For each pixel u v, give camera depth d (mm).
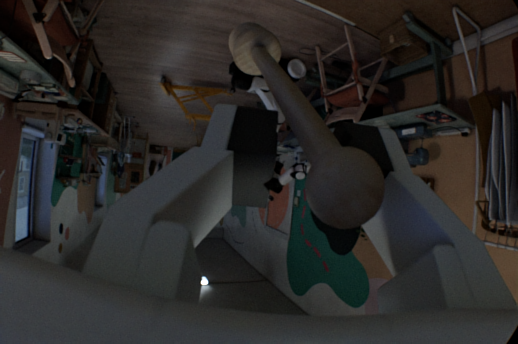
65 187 3184
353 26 1692
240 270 4833
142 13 1697
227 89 3507
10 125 1642
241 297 3599
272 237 4450
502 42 1226
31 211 2496
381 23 1562
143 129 7362
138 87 3549
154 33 2028
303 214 3614
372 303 2159
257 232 5097
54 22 929
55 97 1551
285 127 2929
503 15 1175
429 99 1784
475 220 1162
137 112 5183
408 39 1416
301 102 53
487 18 1224
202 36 2098
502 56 1226
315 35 1924
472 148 1407
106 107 3275
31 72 1052
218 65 2722
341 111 1850
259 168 51
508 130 944
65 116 2130
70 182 3063
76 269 3127
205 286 3870
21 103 1649
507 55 1201
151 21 1826
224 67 2768
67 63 1042
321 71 2073
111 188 7237
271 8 1629
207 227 54
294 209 3864
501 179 959
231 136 50
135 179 7844
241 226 6027
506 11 1140
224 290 3800
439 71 1416
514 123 968
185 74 3025
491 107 1075
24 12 842
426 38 1414
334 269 2814
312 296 3119
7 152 1641
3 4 796
